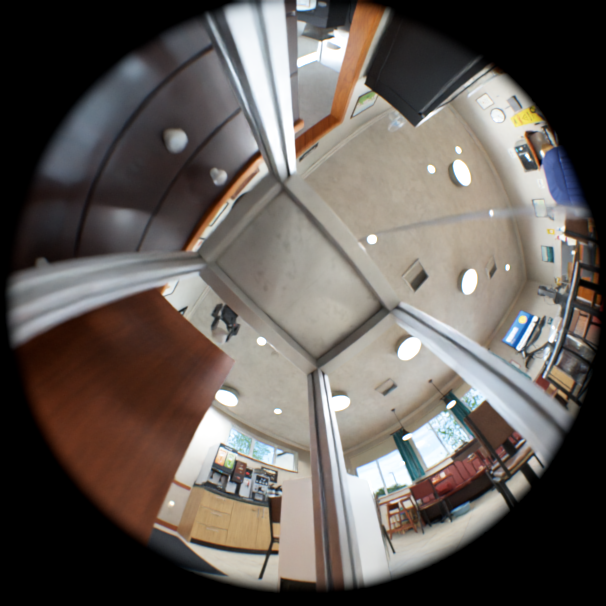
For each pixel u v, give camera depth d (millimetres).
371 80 532
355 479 584
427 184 1716
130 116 53
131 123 62
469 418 424
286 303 360
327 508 95
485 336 2500
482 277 2103
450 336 177
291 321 372
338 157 1659
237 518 811
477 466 902
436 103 406
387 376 2602
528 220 1296
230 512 853
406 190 1761
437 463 1641
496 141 921
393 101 613
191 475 1261
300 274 343
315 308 364
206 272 300
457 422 2021
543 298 1386
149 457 95
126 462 63
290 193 276
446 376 2739
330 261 336
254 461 2208
